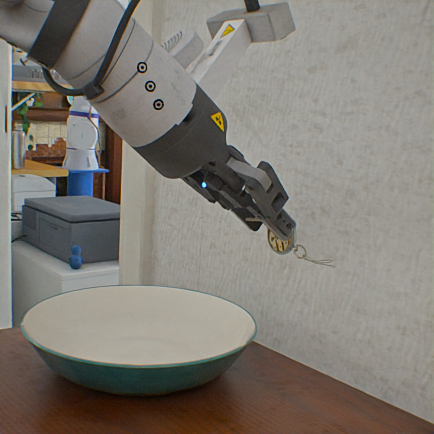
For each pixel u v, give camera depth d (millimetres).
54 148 4843
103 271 1893
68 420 471
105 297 658
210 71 503
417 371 515
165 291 673
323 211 584
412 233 510
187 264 758
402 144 512
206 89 504
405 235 516
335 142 567
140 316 661
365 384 558
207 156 488
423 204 500
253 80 645
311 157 591
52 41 412
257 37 510
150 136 467
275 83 621
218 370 512
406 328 521
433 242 496
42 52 419
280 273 634
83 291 648
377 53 524
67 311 623
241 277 682
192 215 743
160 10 763
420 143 499
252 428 476
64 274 1817
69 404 497
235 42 510
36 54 420
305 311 610
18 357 582
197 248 740
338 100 561
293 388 552
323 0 566
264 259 651
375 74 527
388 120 521
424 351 508
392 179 522
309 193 596
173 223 775
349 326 568
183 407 504
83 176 3412
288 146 613
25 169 2998
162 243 797
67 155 3403
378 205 535
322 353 596
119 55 429
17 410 481
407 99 505
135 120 457
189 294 666
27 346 610
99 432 456
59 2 404
